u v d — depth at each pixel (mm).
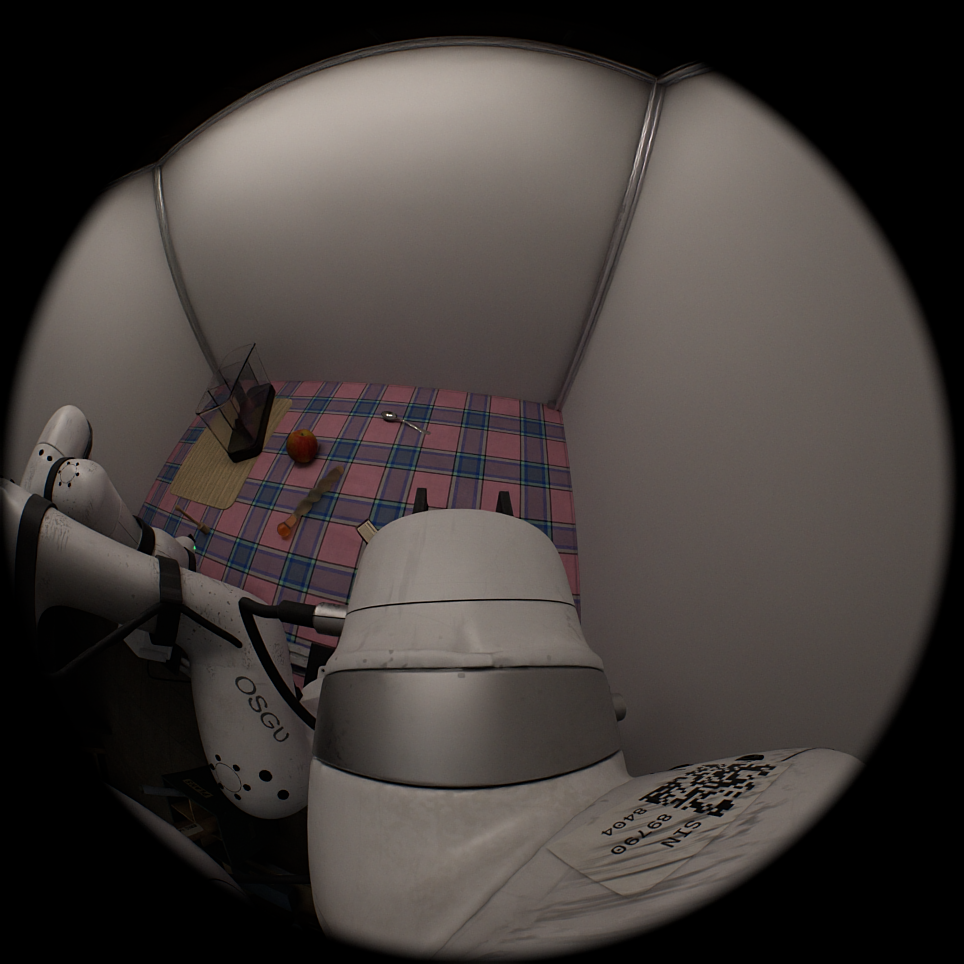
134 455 373
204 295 418
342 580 431
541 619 63
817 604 77
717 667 146
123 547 66
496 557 75
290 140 164
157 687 529
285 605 74
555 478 597
